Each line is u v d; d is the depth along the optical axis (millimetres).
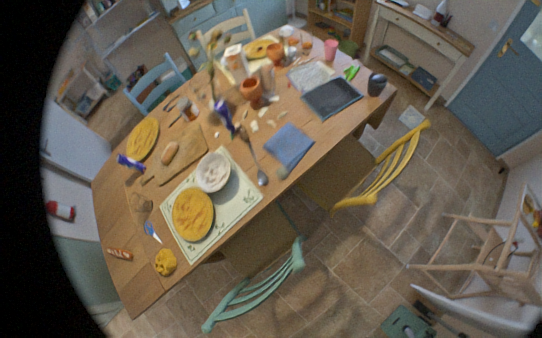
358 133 1186
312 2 1879
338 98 777
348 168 993
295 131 699
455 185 1401
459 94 1538
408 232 1249
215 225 554
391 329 797
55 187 471
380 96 803
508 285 416
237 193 605
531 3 411
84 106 1523
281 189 621
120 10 748
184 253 501
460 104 1599
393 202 1349
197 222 547
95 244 707
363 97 796
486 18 820
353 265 1157
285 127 699
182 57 1634
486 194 1353
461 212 1294
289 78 836
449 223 1261
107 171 614
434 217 1289
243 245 814
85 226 676
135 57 1240
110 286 604
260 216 879
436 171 1458
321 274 1130
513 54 809
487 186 1387
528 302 300
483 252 665
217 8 1336
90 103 1652
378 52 1735
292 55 867
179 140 675
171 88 1660
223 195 600
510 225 577
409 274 1109
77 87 1353
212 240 532
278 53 761
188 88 831
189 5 1112
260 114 739
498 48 899
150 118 716
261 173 639
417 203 1342
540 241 455
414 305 972
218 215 570
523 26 589
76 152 809
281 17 1989
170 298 932
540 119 847
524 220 528
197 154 649
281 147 672
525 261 570
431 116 1711
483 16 829
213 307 962
